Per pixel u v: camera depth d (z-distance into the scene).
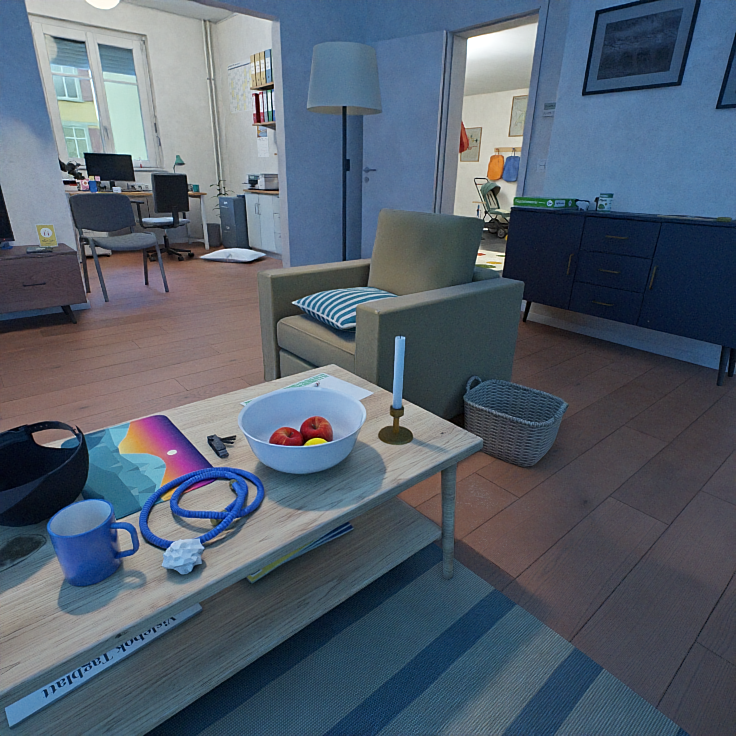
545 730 0.919
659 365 2.785
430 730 0.914
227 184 7.232
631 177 2.862
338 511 0.852
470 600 1.197
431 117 4.002
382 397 1.295
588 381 2.537
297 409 1.080
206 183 7.026
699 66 2.496
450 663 1.041
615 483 1.685
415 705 0.956
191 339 3.014
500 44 5.463
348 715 0.936
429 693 0.979
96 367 2.553
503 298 1.933
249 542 0.775
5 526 0.796
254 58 5.472
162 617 0.660
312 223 4.693
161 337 3.036
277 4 3.857
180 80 6.400
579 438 1.973
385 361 1.584
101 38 5.798
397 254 2.127
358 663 1.036
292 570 1.055
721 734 0.924
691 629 1.140
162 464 0.971
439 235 1.921
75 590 0.679
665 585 1.263
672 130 2.651
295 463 0.876
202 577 0.706
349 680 1.001
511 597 1.215
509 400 1.999
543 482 1.680
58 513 0.690
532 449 1.706
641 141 2.779
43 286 3.008
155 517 0.826
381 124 4.308
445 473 1.124
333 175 4.684
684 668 1.048
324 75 2.176
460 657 1.054
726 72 2.403
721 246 2.329
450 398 1.897
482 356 1.955
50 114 5.714
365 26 4.425
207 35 6.448
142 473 0.941
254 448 0.900
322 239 4.827
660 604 1.206
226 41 6.378
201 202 6.239
